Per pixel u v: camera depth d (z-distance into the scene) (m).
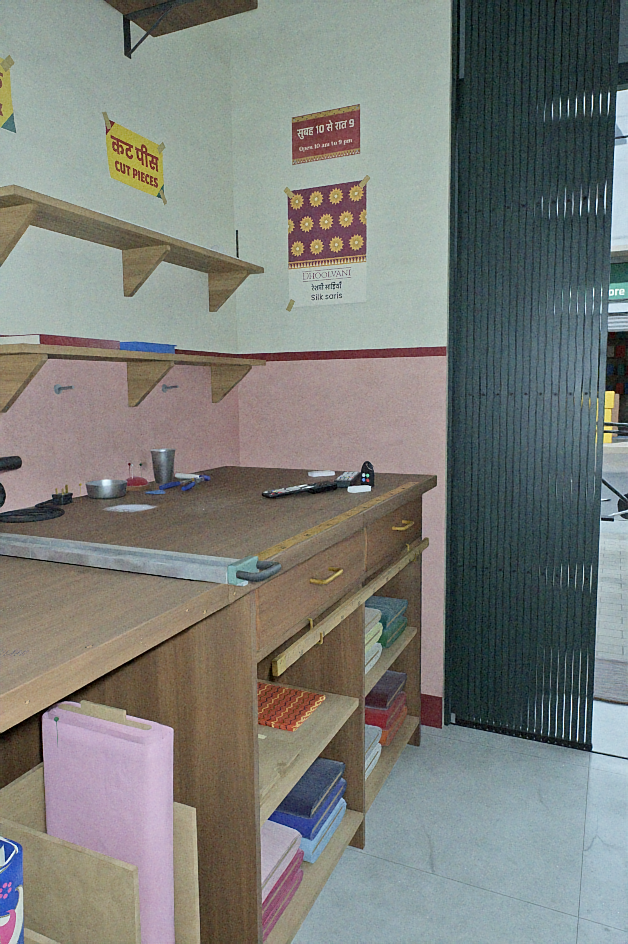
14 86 1.461
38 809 1.106
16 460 1.181
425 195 2.026
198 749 1.139
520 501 2.036
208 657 1.109
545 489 2.002
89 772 0.941
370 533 1.573
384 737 1.890
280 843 1.311
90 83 1.667
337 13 2.078
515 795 1.831
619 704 2.345
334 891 1.489
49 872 0.934
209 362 1.899
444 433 2.081
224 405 2.295
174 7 1.730
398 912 1.428
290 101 2.174
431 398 2.086
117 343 1.555
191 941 1.015
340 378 2.206
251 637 1.071
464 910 1.431
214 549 1.104
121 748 0.916
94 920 0.906
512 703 2.115
